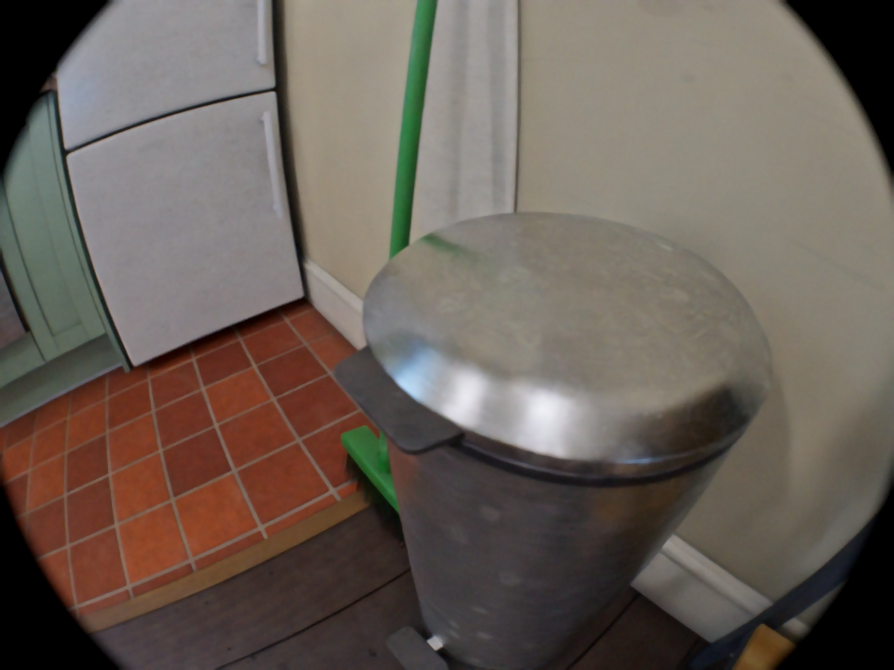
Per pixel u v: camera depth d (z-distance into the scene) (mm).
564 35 344
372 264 884
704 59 249
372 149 718
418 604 525
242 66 812
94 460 714
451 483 201
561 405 158
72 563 476
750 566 363
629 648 448
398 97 600
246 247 1063
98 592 448
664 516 187
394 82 592
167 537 594
